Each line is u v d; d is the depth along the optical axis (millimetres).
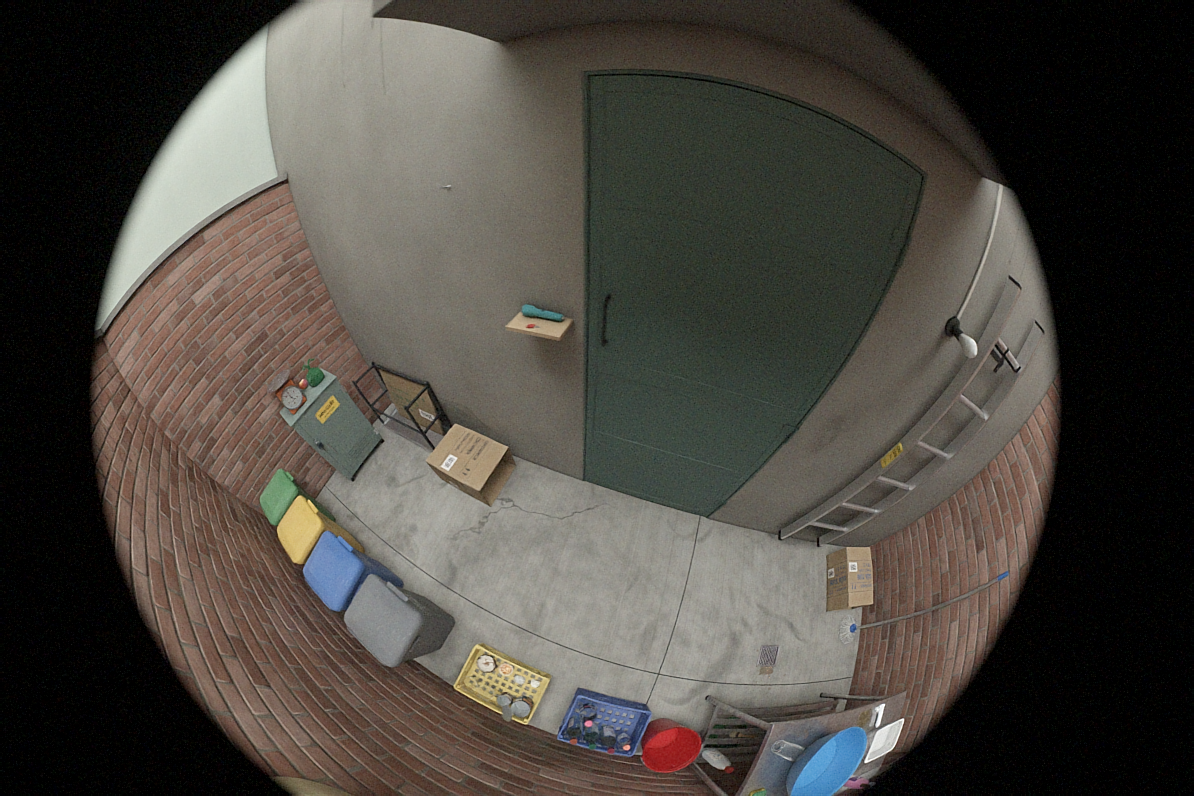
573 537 1627
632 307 848
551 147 555
